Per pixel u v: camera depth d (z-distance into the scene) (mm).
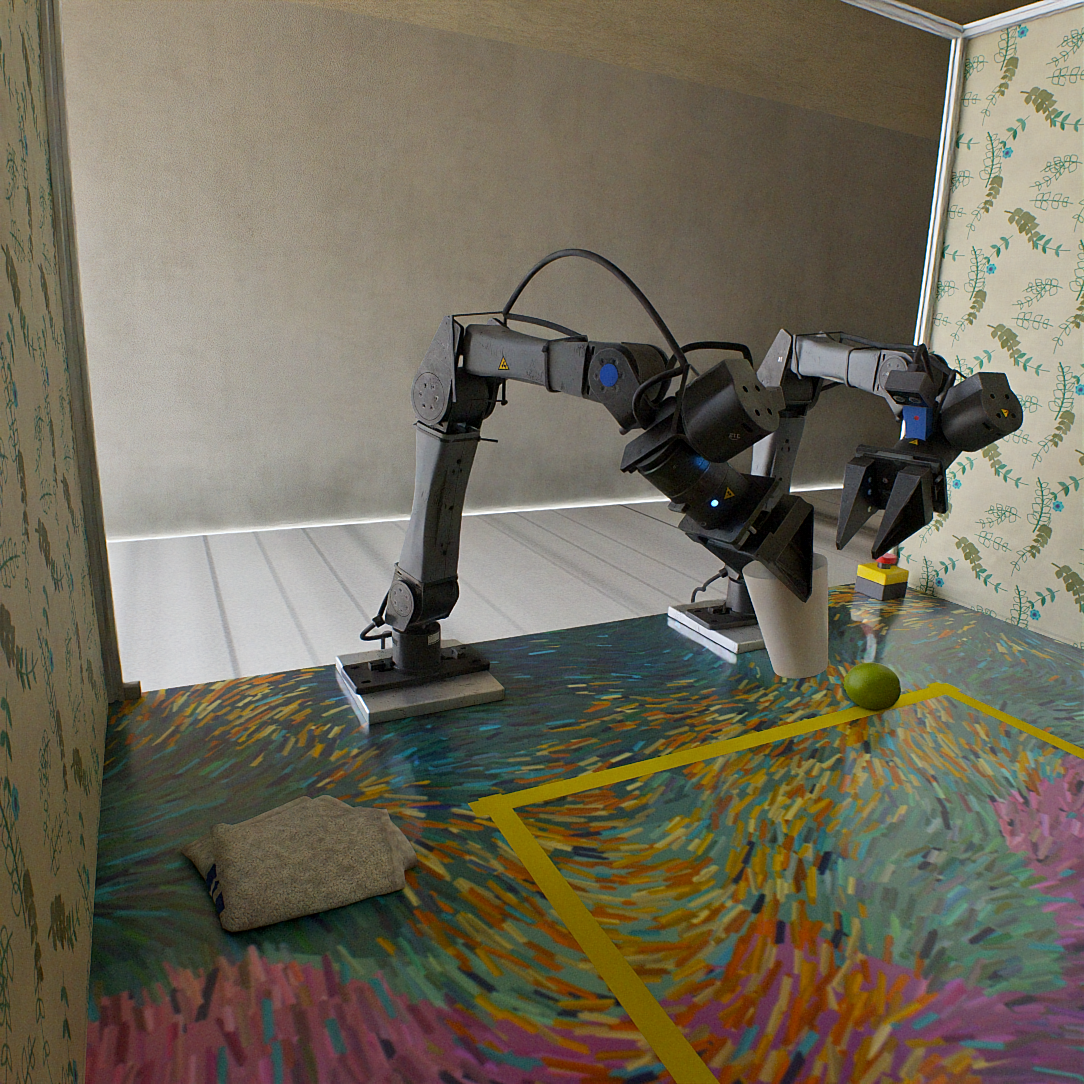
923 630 1302
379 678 994
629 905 648
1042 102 1205
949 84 1328
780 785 833
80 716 679
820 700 1035
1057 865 705
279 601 3665
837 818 776
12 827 374
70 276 825
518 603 3761
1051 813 787
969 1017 538
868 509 869
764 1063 502
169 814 742
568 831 745
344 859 647
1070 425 1225
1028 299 1266
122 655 3002
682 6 5212
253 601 3651
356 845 663
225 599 3662
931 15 1255
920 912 645
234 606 3577
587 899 654
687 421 665
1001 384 815
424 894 653
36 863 419
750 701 1027
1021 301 1278
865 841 740
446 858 700
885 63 6084
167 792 777
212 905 626
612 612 3685
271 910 598
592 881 676
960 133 1341
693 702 1020
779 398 720
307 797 775
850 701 1035
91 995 530
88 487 887
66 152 790
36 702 478
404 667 1009
